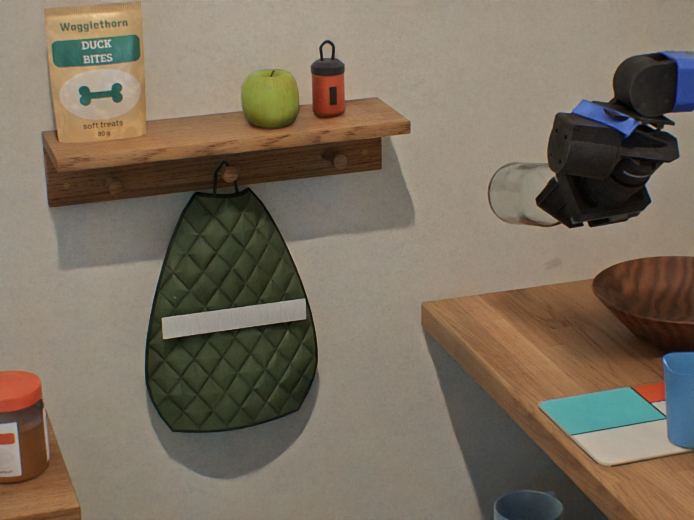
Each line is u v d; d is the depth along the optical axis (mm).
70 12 2028
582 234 2423
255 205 2207
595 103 1858
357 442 2424
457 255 2372
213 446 2353
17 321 2202
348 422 2408
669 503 1798
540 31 2295
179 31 2139
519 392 2077
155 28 2128
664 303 2292
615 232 2439
